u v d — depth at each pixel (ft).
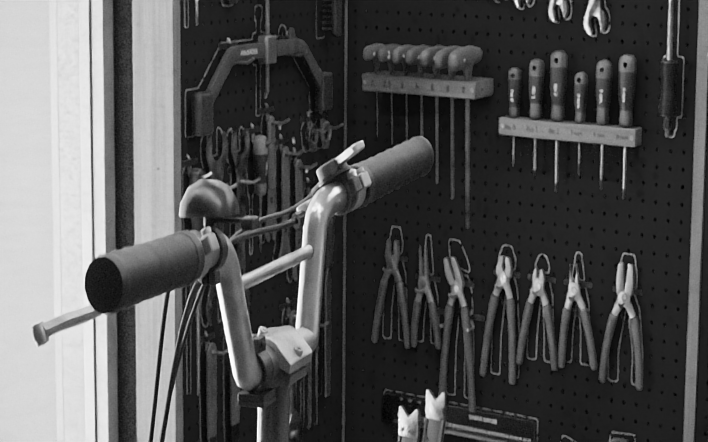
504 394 9.471
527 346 9.352
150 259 3.411
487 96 9.322
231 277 3.893
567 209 9.242
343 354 10.065
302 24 9.321
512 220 9.319
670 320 8.840
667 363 8.877
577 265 9.119
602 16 8.807
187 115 8.289
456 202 9.512
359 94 9.807
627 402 9.037
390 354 9.886
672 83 8.570
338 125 9.518
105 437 9.213
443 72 9.467
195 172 8.253
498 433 9.489
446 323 9.552
